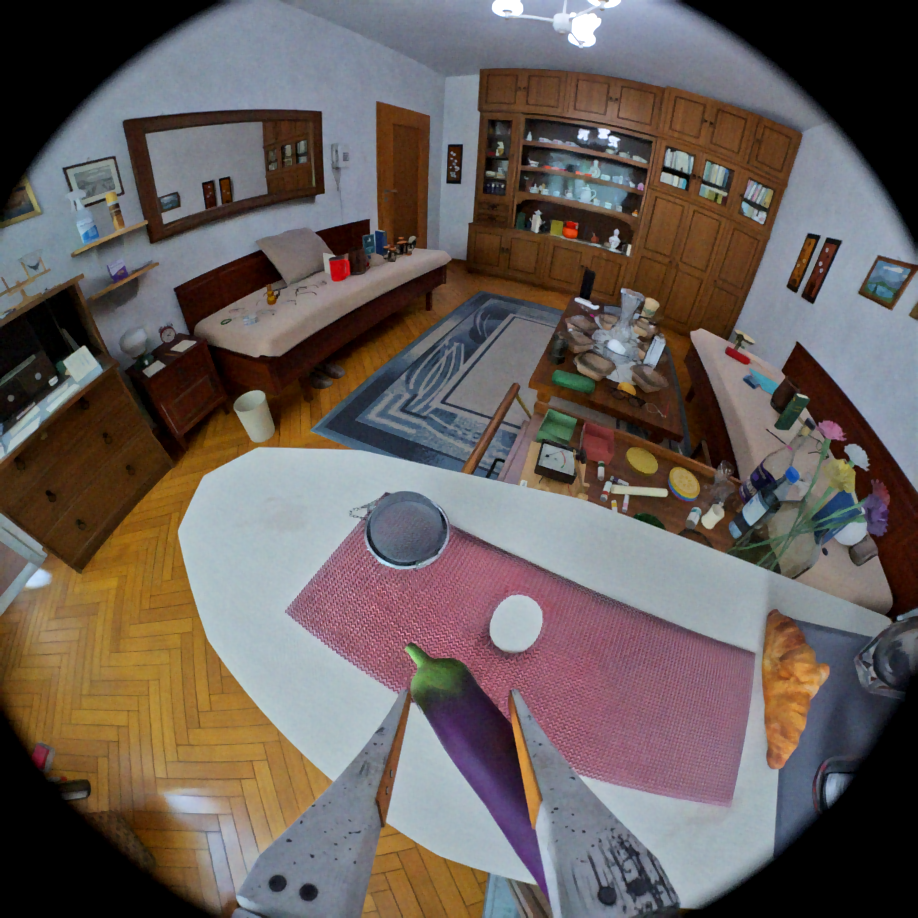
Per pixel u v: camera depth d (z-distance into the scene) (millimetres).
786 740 115
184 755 564
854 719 114
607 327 1504
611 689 198
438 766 163
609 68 1347
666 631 226
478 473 1457
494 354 2186
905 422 543
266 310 1520
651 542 290
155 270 1141
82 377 699
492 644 227
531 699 197
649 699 188
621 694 194
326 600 244
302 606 238
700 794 121
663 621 233
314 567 264
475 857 113
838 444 947
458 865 461
